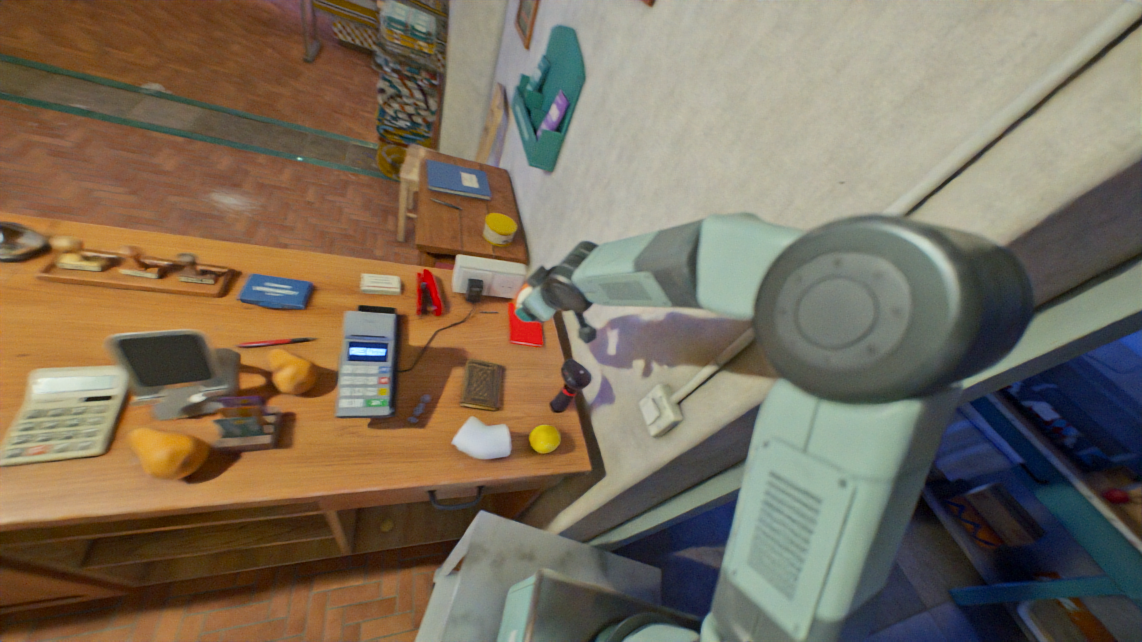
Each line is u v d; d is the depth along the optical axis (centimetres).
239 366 70.4
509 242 148.9
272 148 252.1
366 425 71.8
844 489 19.8
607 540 130.2
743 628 25.8
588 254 46.6
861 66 42.0
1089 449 178.2
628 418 81.4
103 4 287.8
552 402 88.4
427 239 135.0
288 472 62.6
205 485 57.8
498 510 145.0
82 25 263.0
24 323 62.7
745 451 75.4
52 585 82.1
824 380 19.6
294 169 247.0
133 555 87.7
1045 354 44.0
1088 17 27.9
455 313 96.9
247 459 61.8
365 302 89.3
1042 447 184.9
